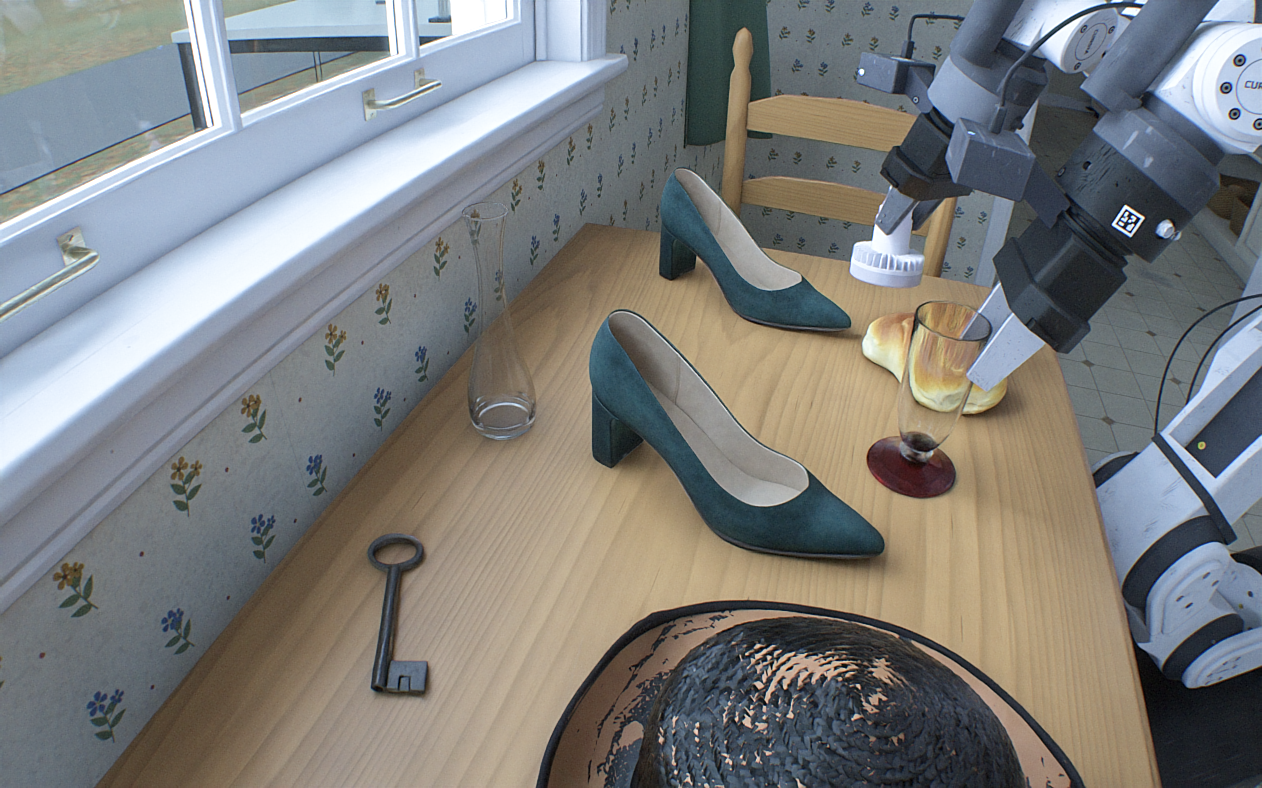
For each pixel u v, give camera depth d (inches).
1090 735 15.14
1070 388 78.27
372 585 19.11
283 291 18.57
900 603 18.84
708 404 22.09
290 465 22.68
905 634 17.41
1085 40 20.18
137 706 17.10
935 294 33.45
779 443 24.41
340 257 20.84
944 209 41.13
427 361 30.26
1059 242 17.29
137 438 15.86
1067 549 20.22
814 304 29.68
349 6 86.51
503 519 21.36
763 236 95.40
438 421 25.09
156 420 16.38
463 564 19.88
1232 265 109.03
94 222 16.61
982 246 86.69
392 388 28.00
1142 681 39.64
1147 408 75.11
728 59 65.24
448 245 30.11
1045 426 25.21
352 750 15.07
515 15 37.31
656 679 16.94
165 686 18.11
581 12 38.35
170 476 17.69
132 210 17.72
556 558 20.17
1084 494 22.19
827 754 10.45
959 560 20.05
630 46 47.33
